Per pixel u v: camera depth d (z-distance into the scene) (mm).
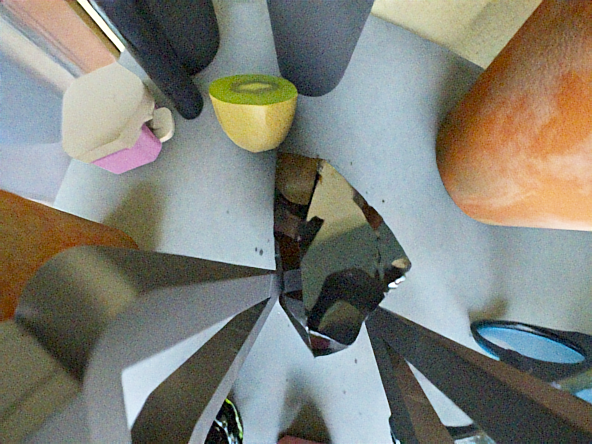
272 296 75
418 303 115
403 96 132
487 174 90
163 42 84
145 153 113
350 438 105
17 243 51
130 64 133
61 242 66
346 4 73
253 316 63
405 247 119
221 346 51
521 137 70
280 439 105
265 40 136
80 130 93
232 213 120
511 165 77
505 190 85
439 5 129
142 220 119
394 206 122
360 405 107
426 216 122
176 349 110
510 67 72
